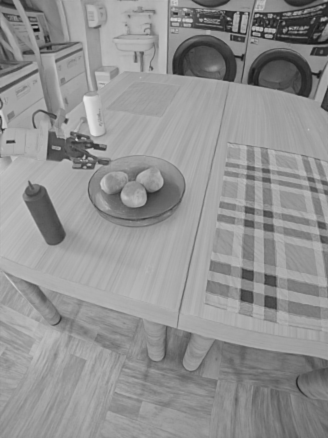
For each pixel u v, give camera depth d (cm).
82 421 91.6
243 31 208.4
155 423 91.7
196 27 220.5
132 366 109.5
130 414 93.9
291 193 77.6
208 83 148.7
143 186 69.3
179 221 68.4
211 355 113.5
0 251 59.8
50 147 57.0
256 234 65.5
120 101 125.4
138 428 90.4
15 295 131.0
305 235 65.5
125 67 303.0
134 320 124.8
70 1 229.4
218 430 90.4
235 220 68.9
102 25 267.9
